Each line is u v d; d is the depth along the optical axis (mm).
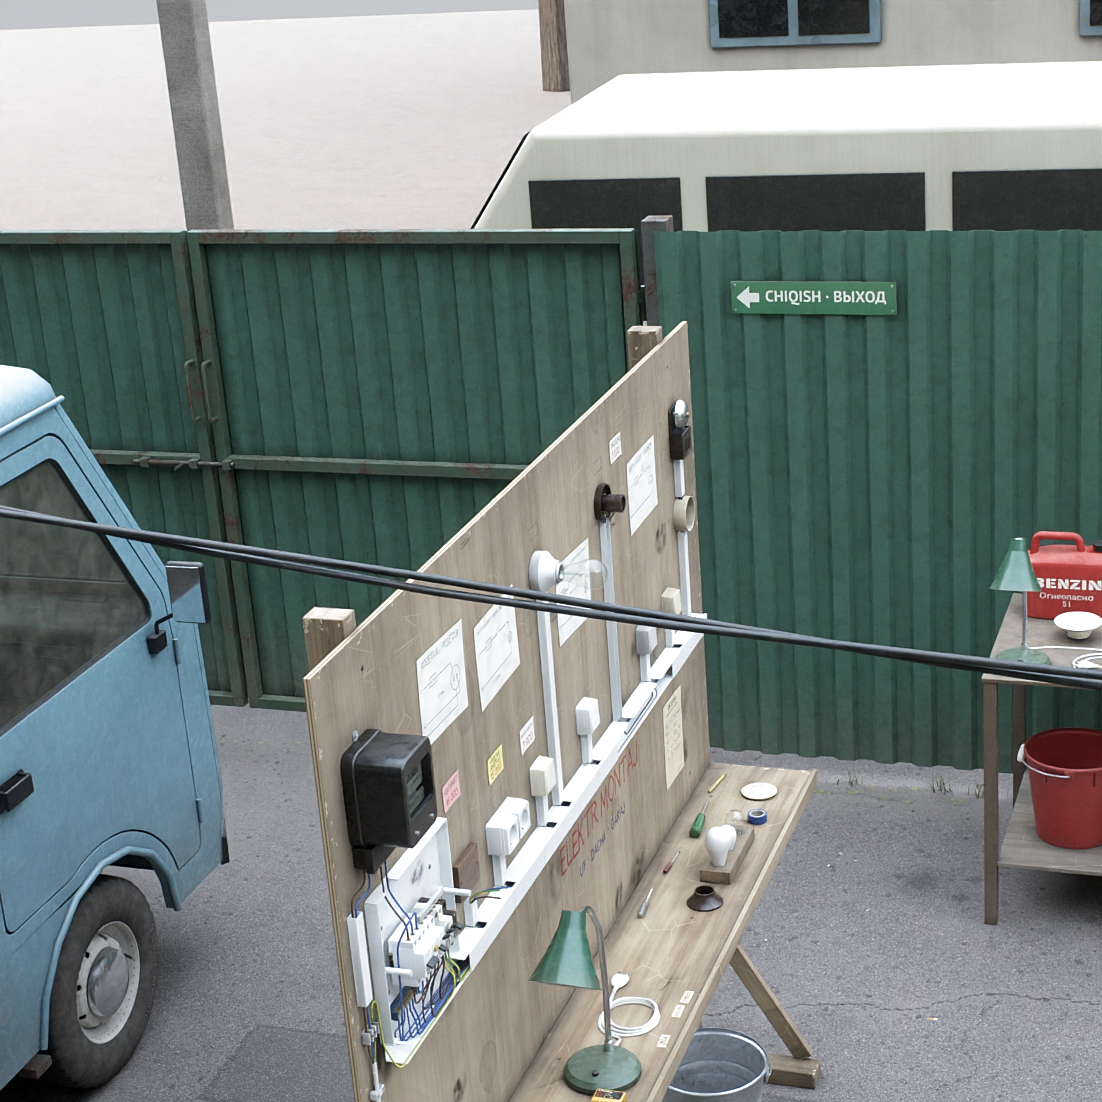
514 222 8459
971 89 8460
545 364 6892
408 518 7259
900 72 9000
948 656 1537
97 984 5544
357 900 3411
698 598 5241
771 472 6719
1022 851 6059
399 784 3303
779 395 6624
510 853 3947
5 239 7346
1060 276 6206
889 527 6643
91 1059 5534
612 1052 4199
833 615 6808
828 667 6894
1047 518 6461
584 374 6859
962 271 6283
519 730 4082
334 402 7196
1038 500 6450
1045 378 6313
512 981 4114
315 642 3370
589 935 4554
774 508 6762
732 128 8098
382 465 7169
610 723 4620
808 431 6627
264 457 7332
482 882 3935
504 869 3995
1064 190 7818
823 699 6940
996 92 8351
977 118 7859
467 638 3805
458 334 6971
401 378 7081
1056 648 5974
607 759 4479
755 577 6847
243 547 1703
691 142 8147
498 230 6748
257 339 7209
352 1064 3442
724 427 6702
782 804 5181
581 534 4374
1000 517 6508
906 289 6365
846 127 7975
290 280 7089
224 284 7176
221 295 7195
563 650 4302
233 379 7294
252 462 7333
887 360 6462
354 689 3361
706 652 7020
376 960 3466
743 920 4683
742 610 6923
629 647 4723
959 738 6810
